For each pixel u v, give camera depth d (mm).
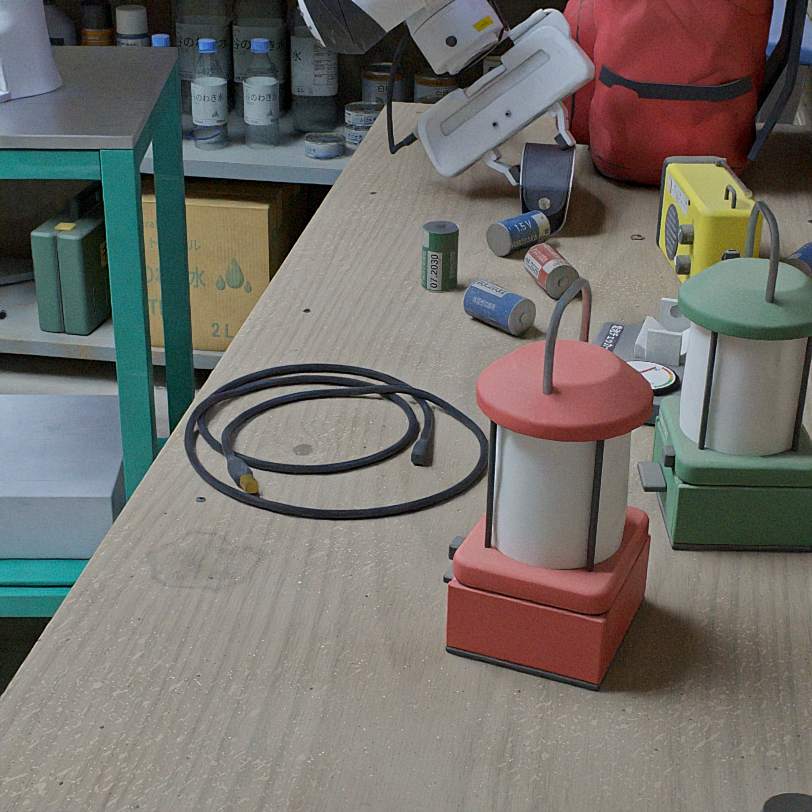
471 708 830
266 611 912
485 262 1466
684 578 954
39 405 2237
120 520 1007
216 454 1095
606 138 1670
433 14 1560
